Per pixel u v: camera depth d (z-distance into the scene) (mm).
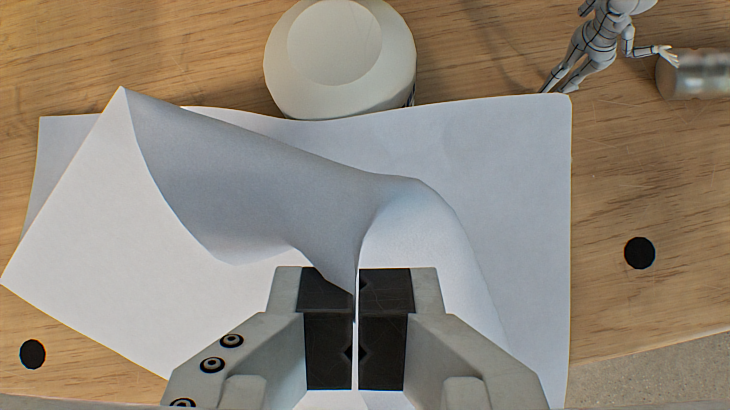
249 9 362
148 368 272
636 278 317
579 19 345
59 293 243
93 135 155
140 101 115
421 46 349
